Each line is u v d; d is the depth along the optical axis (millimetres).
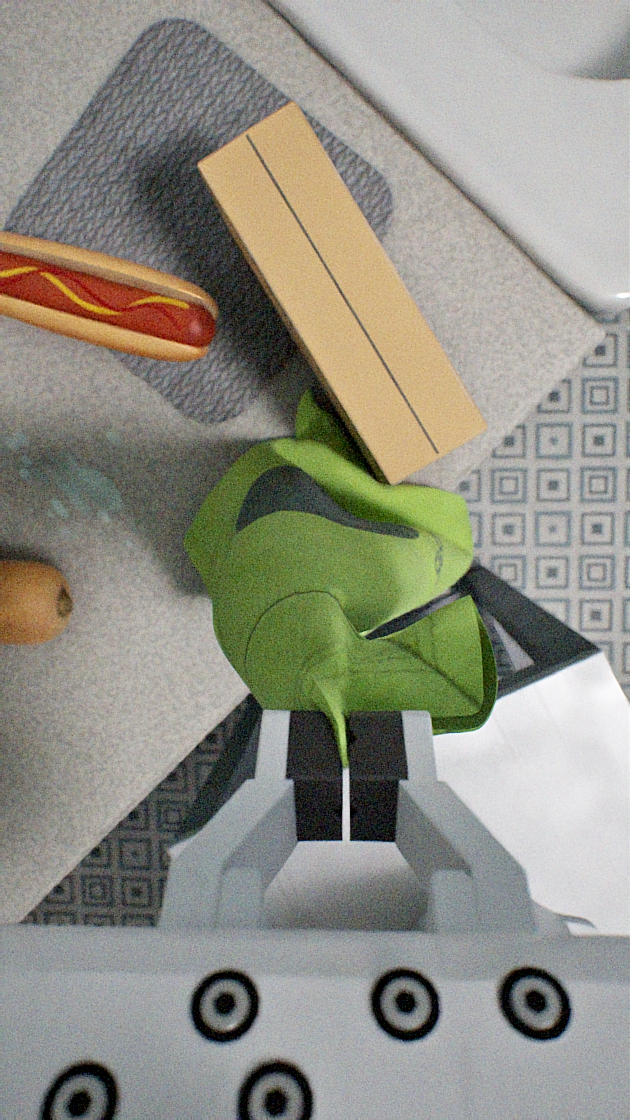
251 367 440
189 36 427
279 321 437
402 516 439
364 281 306
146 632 462
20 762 476
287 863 632
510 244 428
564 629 699
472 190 420
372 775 128
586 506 1246
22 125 442
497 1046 86
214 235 436
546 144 417
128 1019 89
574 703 603
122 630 463
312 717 139
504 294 430
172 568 458
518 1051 86
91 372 451
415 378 309
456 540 454
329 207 303
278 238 306
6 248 420
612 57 538
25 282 415
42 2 436
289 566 229
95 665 467
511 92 417
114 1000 91
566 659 618
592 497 1244
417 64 419
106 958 95
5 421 458
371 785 128
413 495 431
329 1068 85
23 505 461
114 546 459
